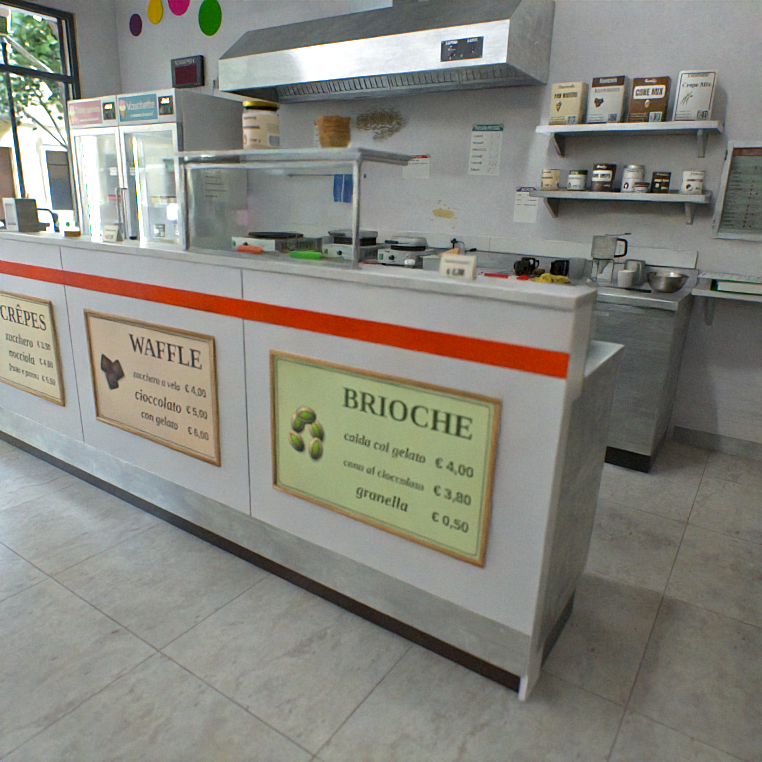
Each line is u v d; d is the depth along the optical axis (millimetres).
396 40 3175
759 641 1856
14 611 1873
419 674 1686
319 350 1684
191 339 1984
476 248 3460
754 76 2853
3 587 1984
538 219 3601
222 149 4507
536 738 1492
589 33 3208
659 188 3018
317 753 1432
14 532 2306
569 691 1643
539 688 1650
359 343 1599
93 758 1394
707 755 1456
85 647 1737
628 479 2953
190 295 1935
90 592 1978
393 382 1561
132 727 1481
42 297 2477
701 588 2113
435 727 1515
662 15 3003
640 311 2770
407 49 3153
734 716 1573
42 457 2919
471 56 2969
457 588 1608
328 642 1797
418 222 4060
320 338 1672
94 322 2291
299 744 1454
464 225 3878
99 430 2467
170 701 1563
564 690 1646
